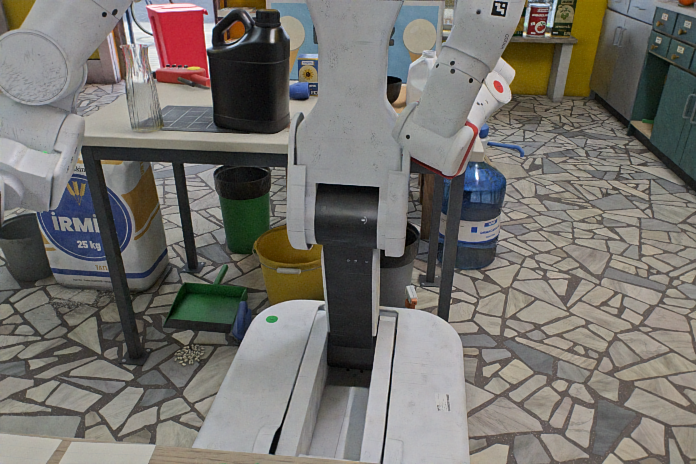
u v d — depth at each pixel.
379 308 1.390
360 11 0.887
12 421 1.543
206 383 1.679
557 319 1.975
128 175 1.887
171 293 2.096
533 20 4.278
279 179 3.069
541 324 1.949
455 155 0.912
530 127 3.930
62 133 0.603
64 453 0.468
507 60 4.613
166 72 1.835
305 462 0.463
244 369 1.193
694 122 2.865
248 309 1.950
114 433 1.511
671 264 2.311
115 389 1.654
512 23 0.825
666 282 2.190
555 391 1.664
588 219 2.668
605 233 2.545
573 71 4.606
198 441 1.025
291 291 1.883
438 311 1.571
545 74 4.638
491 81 1.139
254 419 1.071
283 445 1.018
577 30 4.455
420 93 1.552
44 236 2.009
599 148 3.559
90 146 1.426
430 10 3.643
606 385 1.686
